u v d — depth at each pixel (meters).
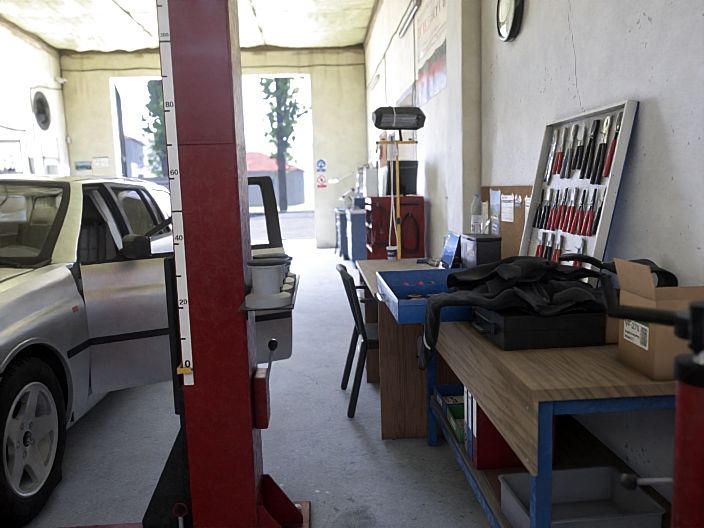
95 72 11.788
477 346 1.816
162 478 1.959
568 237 2.360
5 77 9.622
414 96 6.413
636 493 1.700
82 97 11.834
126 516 2.318
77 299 2.745
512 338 1.675
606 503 1.819
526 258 1.913
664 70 1.851
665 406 1.409
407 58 6.780
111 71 11.804
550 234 2.505
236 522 1.942
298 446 2.902
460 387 2.796
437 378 2.912
